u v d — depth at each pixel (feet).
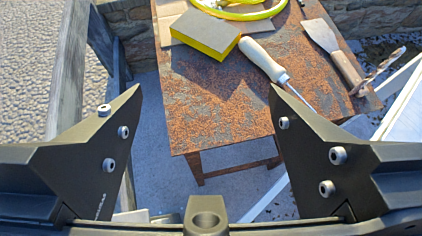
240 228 0.210
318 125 0.279
